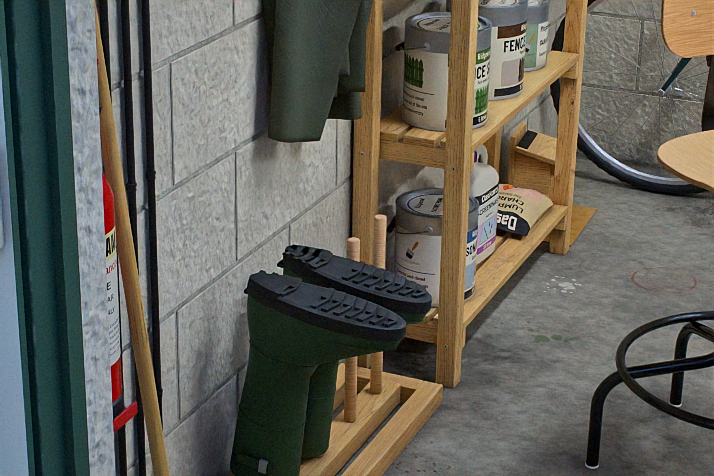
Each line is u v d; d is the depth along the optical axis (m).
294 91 2.915
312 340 2.797
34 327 1.730
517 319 3.823
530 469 3.173
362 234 3.444
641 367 3.094
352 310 2.796
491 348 3.675
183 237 2.754
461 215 3.331
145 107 2.546
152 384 2.440
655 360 3.633
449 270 3.387
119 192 2.335
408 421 3.253
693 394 3.482
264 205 3.036
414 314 2.876
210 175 2.808
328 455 3.110
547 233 3.996
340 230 3.412
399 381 3.416
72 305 1.771
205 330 2.894
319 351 2.805
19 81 1.625
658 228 4.387
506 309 3.875
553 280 4.034
